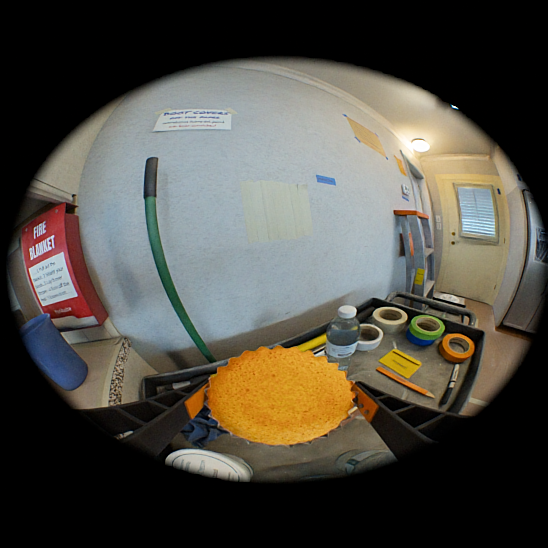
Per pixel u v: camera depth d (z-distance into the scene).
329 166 0.452
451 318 0.551
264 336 0.491
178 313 0.277
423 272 0.693
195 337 0.302
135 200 0.232
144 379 0.190
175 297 0.269
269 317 0.481
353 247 0.599
